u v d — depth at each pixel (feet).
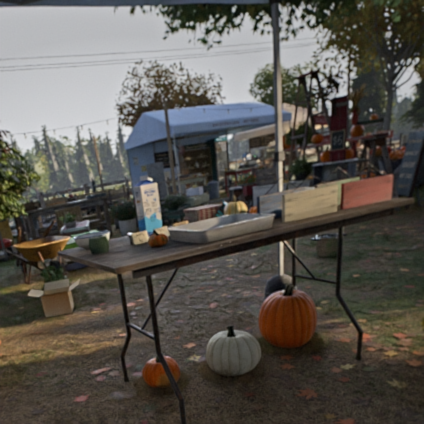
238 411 6.264
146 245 5.707
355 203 6.017
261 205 5.892
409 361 6.724
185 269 15.529
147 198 6.065
